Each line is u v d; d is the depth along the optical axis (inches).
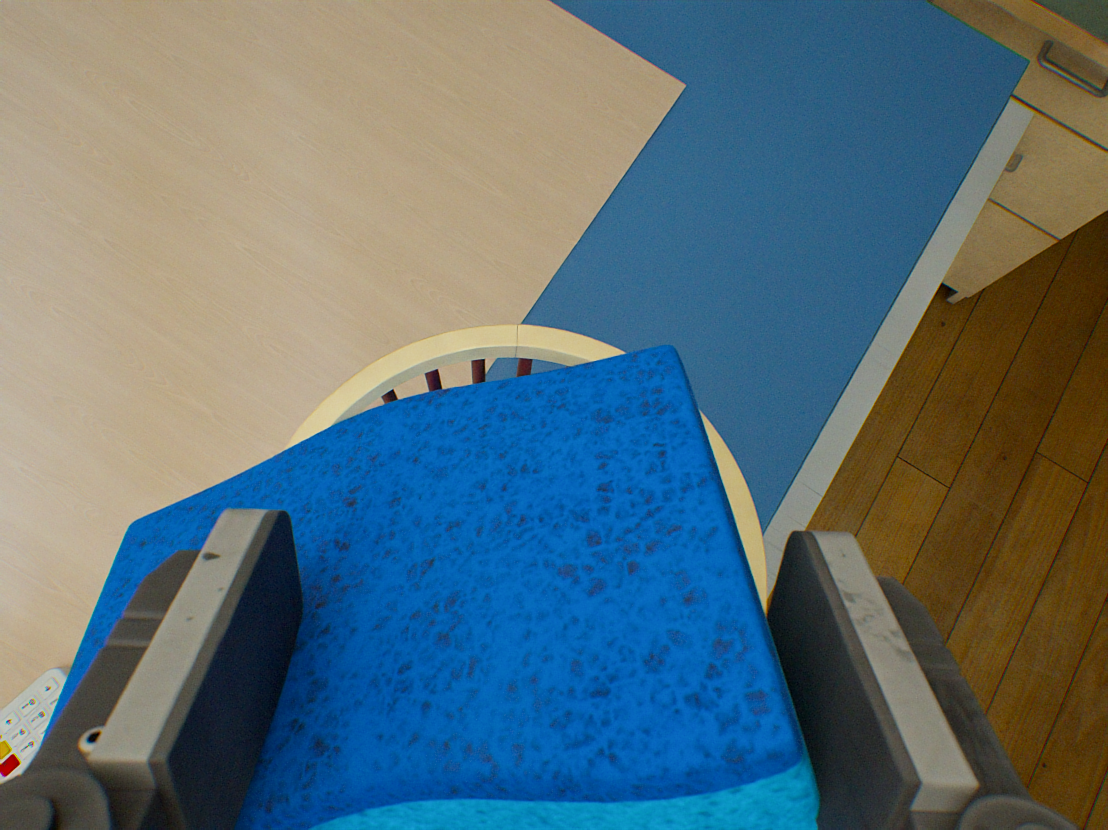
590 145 30.72
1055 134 47.79
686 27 32.42
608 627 3.65
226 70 30.09
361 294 28.59
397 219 29.35
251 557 3.59
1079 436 65.51
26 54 29.53
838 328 30.04
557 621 3.77
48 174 28.58
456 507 4.52
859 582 3.67
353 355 28.07
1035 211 53.41
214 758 3.18
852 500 62.63
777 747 3.10
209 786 3.14
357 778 3.60
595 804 3.39
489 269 29.23
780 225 30.80
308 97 30.14
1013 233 56.05
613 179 30.48
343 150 29.78
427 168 29.91
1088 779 59.43
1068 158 48.69
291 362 27.82
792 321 29.94
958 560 62.28
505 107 30.77
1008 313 67.45
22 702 23.81
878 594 3.61
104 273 27.95
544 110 30.89
